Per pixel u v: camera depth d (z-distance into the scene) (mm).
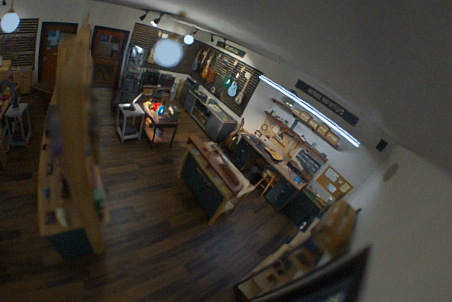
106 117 4121
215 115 5225
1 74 2014
